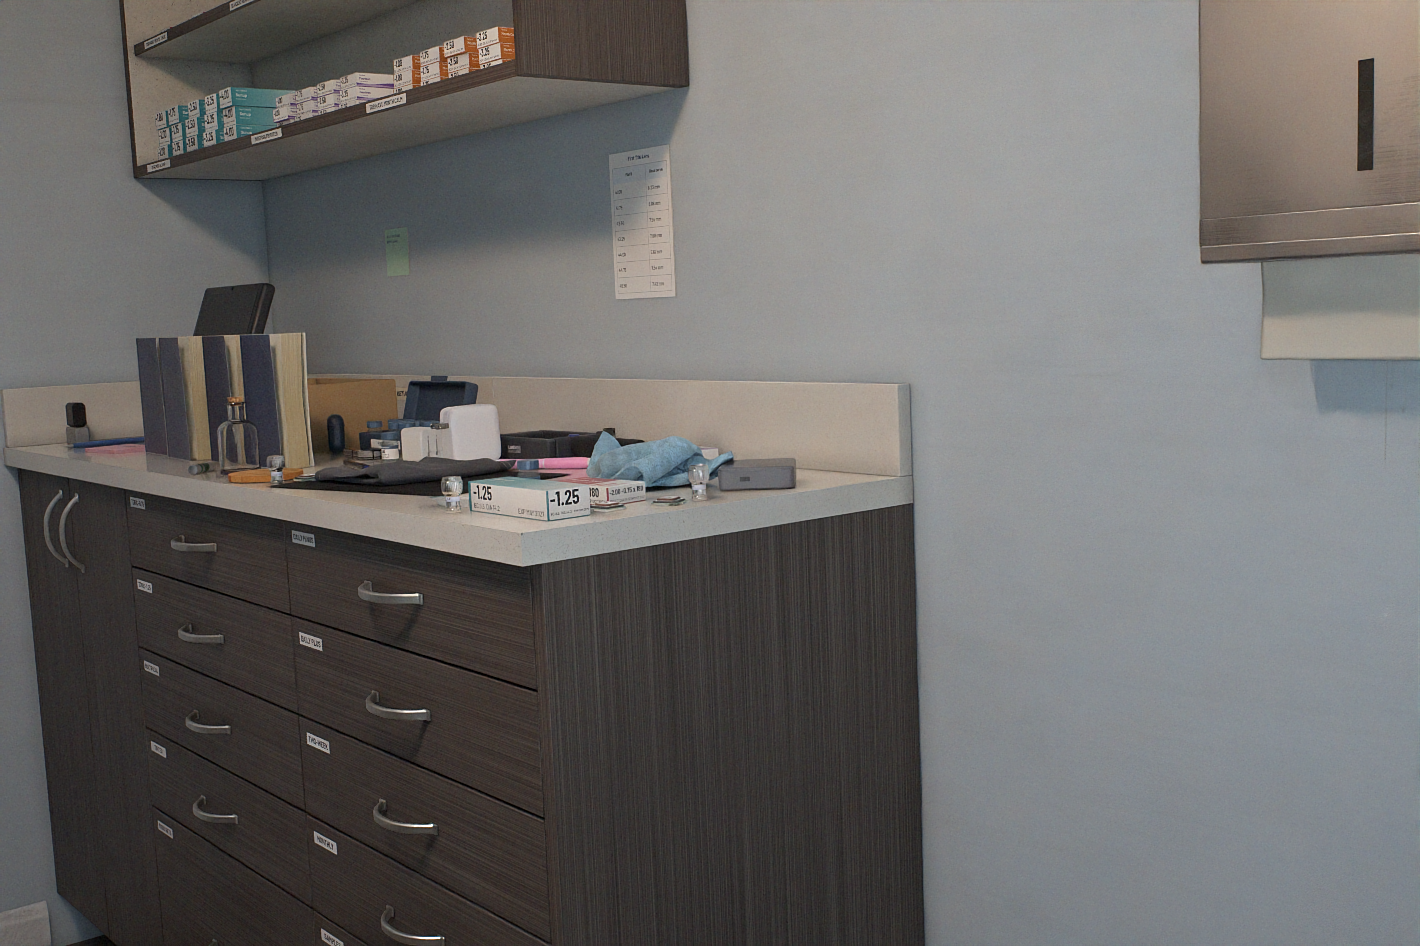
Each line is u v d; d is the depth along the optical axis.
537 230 2.171
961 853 1.656
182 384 2.186
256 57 2.758
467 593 1.464
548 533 1.358
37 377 2.647
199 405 2.201
